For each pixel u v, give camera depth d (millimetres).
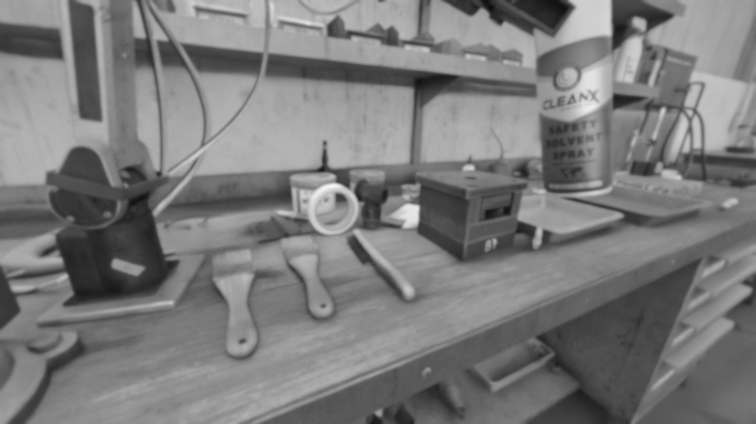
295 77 766
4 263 383
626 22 1123
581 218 672
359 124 886
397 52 637
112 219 300
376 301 351
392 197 832
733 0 2073
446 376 301
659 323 824
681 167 1873
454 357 297
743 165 1690
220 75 692
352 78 835
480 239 465
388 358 267
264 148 784
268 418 212
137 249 334
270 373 249
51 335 257
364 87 858
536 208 745
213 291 364
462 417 883
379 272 419
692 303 811
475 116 1082
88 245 315
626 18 1169
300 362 261
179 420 209
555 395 1005
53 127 591
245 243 506
